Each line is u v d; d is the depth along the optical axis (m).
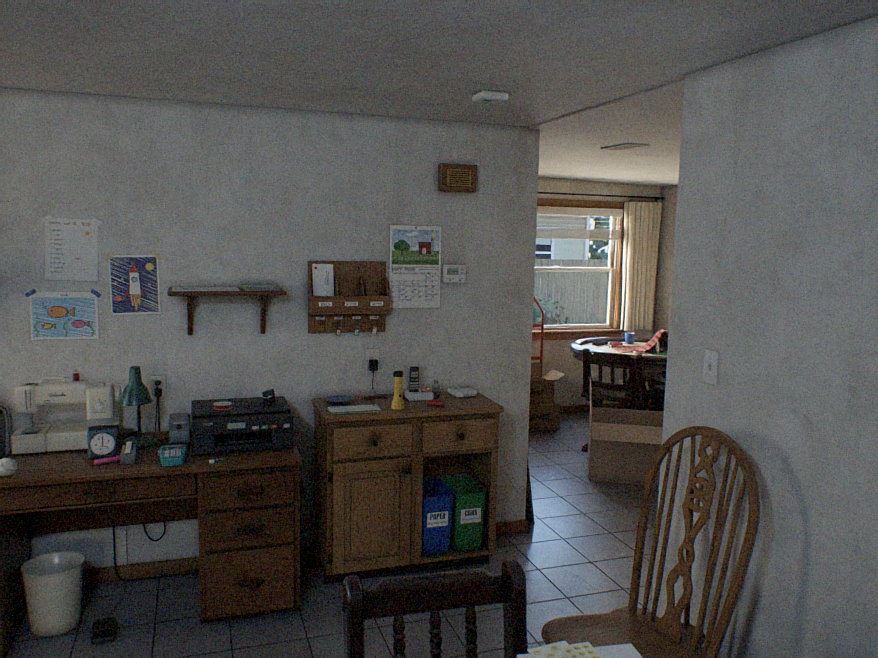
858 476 1.956
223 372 3.586
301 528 3.813
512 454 4.155
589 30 2.068
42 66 2.698
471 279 3.940
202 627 3.149
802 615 2.147
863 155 1.922
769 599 2.270
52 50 2.447
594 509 4.616
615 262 7.107
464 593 1.916
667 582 2.367
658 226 7.028
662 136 3.974
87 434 3.036
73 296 3.329
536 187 3.993
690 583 2.285
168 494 2.993
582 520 4.433
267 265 3.588
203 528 3.054
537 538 4.154
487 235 3.937
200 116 3.405
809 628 2.123
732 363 2.406
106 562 3.524
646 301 7.071
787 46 2.159
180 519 3.539
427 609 1.888
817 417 2.081
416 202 3.788
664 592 2.782
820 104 2.050
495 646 3.054
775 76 2.206
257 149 3.504
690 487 2.344
